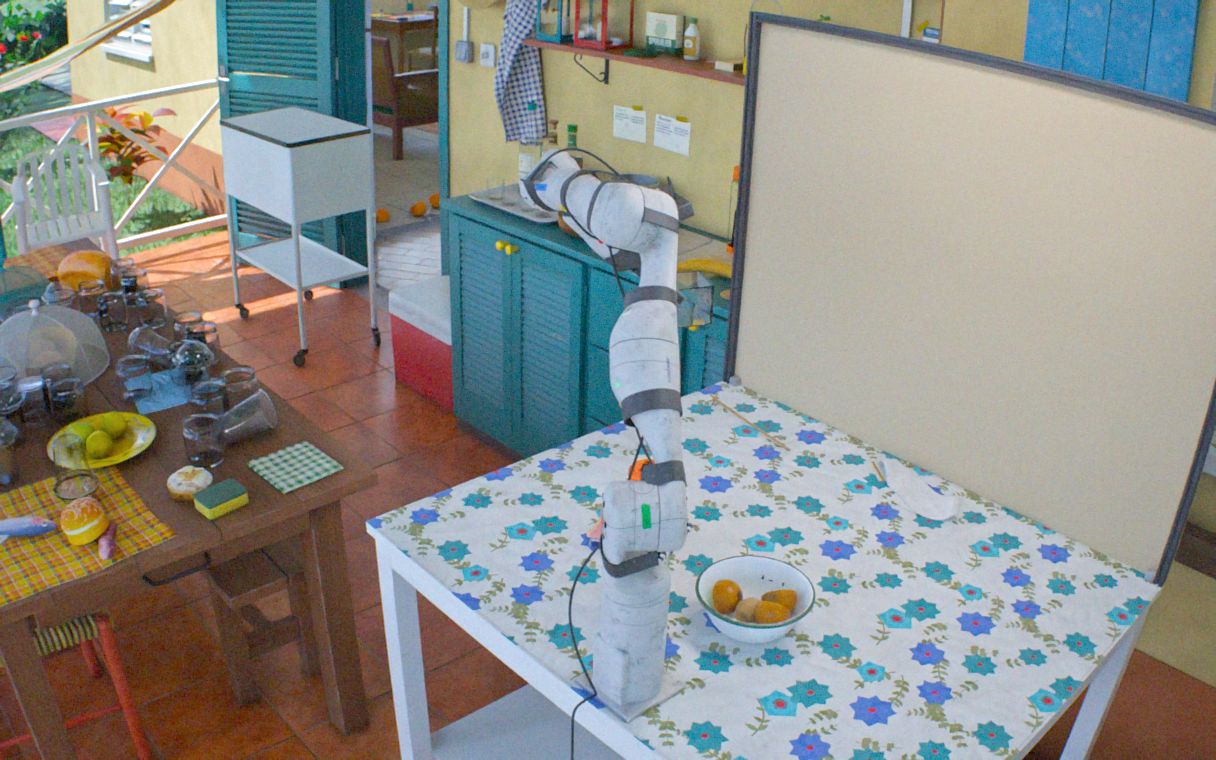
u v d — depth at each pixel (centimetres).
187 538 186.0
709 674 151.1
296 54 470.1
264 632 246.9
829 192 206.8
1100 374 171.9
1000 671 150.9
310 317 478.1
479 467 362.3
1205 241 150.4
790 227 216.8
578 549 179.5
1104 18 174.5
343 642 231.6
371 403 402.4
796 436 218.7
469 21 384.8
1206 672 199.4
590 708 145.0
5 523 179.7
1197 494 193.7
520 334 337.0
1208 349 154.7
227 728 239.7
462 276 354.2
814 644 157.6
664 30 309.0
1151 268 159.3
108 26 478.2
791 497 196.8
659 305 141.3
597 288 303.4
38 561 174.5
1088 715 182.7
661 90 323.6
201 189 631.5
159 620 275.2
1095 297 169.0
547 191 167.1
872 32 185.8
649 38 314.5
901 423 208.8
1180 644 203.5
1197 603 198.4
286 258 454.3
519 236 322.4
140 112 586.5
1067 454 181.0
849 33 190.1
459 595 166.3
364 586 297.8
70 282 297.8
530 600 166.0
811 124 205.2
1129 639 172.5
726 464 207.4
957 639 158.3
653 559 134.6
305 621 253.4
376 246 571.9
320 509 215.1
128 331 272.0
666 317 140.9
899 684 148.9
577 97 352.8
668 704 144.9
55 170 744.3
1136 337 164.7
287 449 216.6
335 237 498.1
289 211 404.0
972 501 196.5
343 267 444.8
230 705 247.4
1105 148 159.8
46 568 172.8
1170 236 155.0
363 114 484.9
